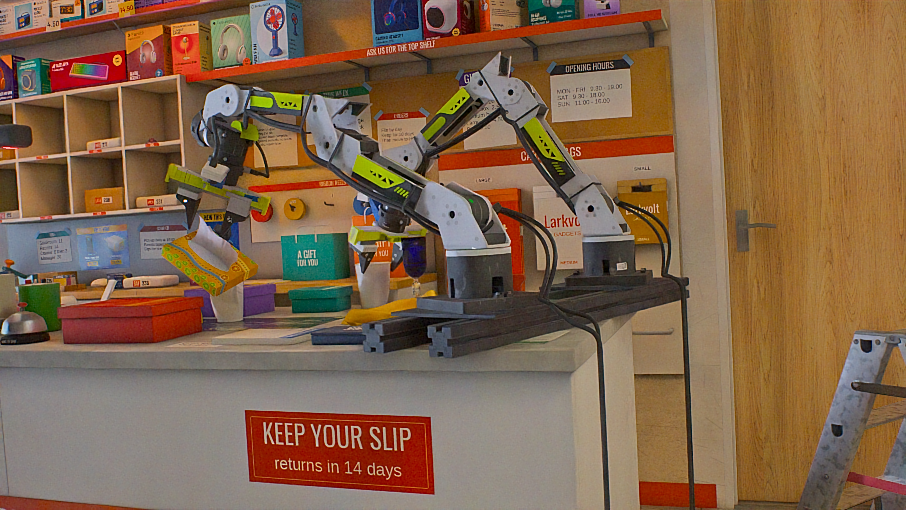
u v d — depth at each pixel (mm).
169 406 1301
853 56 2862
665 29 2977
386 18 3157
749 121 2989
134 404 1324
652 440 3086
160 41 3472
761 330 3013
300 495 1231
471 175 3242
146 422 1318
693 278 3008
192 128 1508
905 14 2800
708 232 2982
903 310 2852
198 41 3434
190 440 1291
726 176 3025
